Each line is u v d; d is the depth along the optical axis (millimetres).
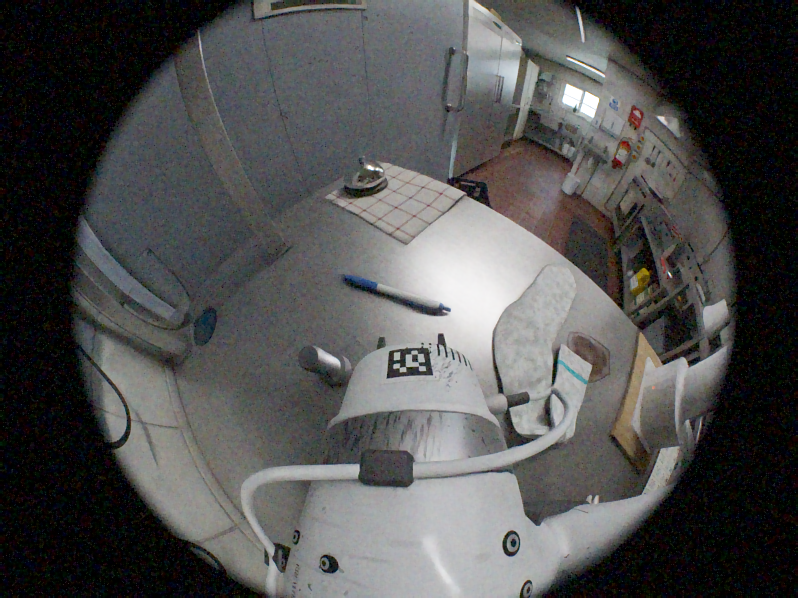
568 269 229
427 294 223
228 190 146
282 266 249
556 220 1669
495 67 892
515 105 1842
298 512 98
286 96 204
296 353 189
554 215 1713
